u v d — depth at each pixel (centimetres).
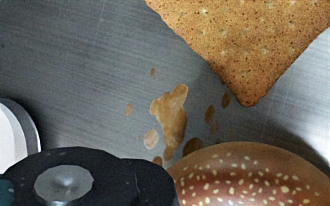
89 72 28.2
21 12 29.1
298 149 25.2
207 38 25.6
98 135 28.3
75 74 28.4
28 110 29.5
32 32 29.0
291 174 22.3
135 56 27.3
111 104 27.9
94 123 28.3
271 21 24.6
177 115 26.8
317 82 24.6
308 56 24.7
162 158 27.3
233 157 23.1
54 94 28.9
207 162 23.3
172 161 27.2
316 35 24.3
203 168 23.2
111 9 27.5
